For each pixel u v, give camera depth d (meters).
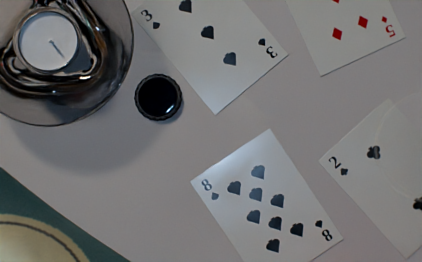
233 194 0.694
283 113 0.697
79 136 0.695
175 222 0.693
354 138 0.696
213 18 0.698
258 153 0.695
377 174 0.695
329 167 0.695
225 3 0.699
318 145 0.696
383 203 0.694
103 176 0.694
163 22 0.698
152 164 0.695
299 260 0.692
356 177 0.695
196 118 0.696
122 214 0.693
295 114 0.697
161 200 0.694
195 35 0.698
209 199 0.693
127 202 0.693
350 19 0.699
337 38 0.698
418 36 0.699
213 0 0.699
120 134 0.695
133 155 0.695
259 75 0.697
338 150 0.695
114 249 0.692
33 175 0.694
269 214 0.693
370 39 0.698
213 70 0.697
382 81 0.698
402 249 0.693
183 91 0.697
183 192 0.694
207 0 0.699
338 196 0.695
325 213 0.694
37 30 0.668
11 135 0.695
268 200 0.694
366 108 0.697
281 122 0.696
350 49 0.698
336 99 0.697
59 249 0.639
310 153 0.696
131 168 0.694
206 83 0.696
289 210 0.693
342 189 0.695
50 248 0.638
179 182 0.694
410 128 0.696
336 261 0.693
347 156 0.695
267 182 0.694
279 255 0.692
